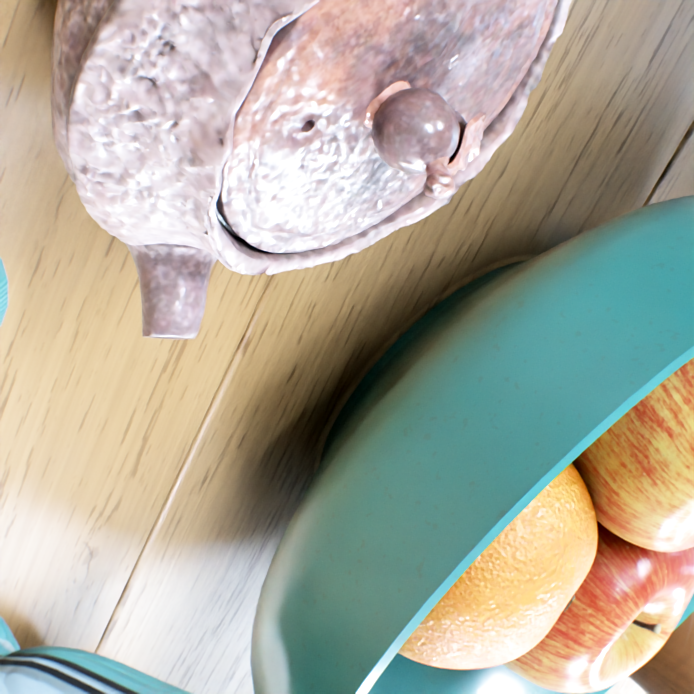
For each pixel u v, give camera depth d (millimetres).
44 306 421
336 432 566
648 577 581
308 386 544
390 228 385
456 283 563
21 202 388
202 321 475
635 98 558
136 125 325
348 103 336
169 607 587
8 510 475
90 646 567
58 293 422
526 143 529
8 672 92
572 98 529
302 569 501
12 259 400
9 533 483
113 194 340
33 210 393
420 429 483
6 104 362
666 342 468
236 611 627
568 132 543
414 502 475
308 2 309
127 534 531
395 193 375
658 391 537
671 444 535
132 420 486
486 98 372
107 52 317
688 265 489
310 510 506
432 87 351
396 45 333
